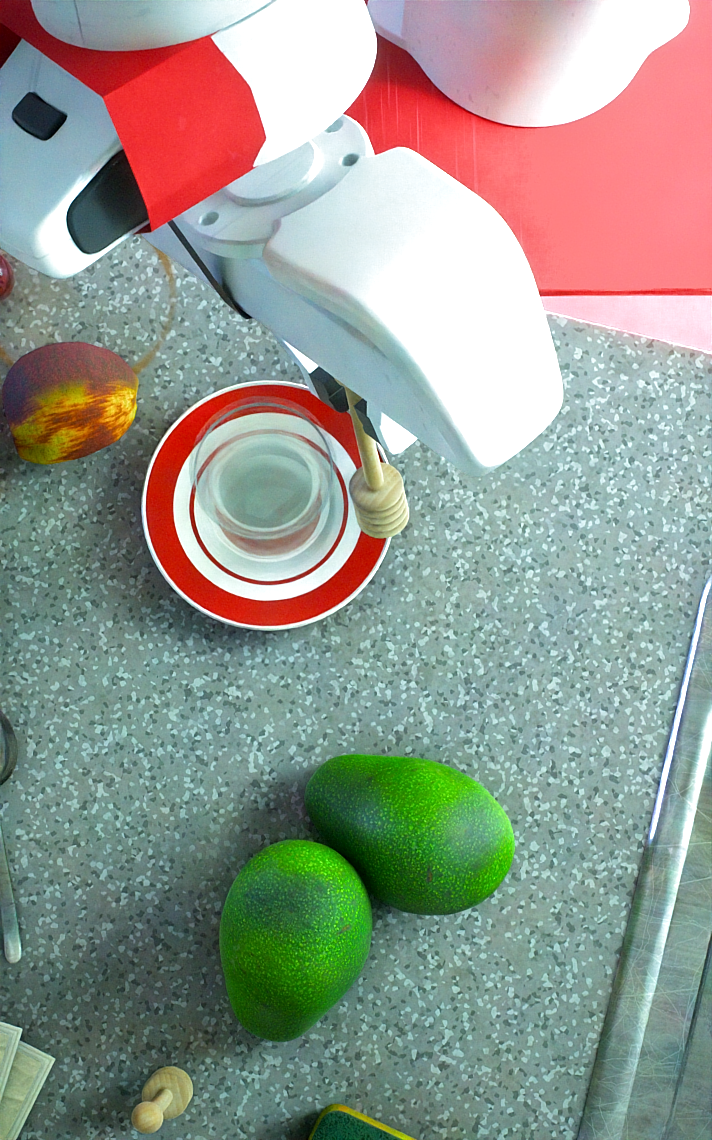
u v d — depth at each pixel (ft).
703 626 2.858
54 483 2.883
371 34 1.802
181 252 2.172
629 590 2.875
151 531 2.824
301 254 1.807
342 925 2.556
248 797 2.821
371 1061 2.769
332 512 2.862
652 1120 2.756
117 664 2.845
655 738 2.844
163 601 2.860
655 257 3.585
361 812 2.632
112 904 2.795
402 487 2.373
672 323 5.979
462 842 2.579
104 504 2.879
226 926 2.610
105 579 2.863
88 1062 2.761
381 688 2.847
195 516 2.851
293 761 2.830
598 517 2.890
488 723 2.843
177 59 1.640
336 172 1.911
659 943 2.791
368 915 2.610
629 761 2.838
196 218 1.929
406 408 1.901
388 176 1.841
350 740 2.836
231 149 1.720
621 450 2.906
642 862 2.817
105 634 2.851
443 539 2.881
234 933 2.589
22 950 2.783
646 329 5.974
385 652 2.855
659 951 2.790
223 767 2.826
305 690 2.845
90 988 2.777
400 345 1.744
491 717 2.844
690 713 2.837
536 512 2.890
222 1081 2.761
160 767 2.825
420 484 2.892
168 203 1.717
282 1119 2.755
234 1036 2.771
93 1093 2.755
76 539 2.871
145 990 2.778
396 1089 2.764
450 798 2.606
